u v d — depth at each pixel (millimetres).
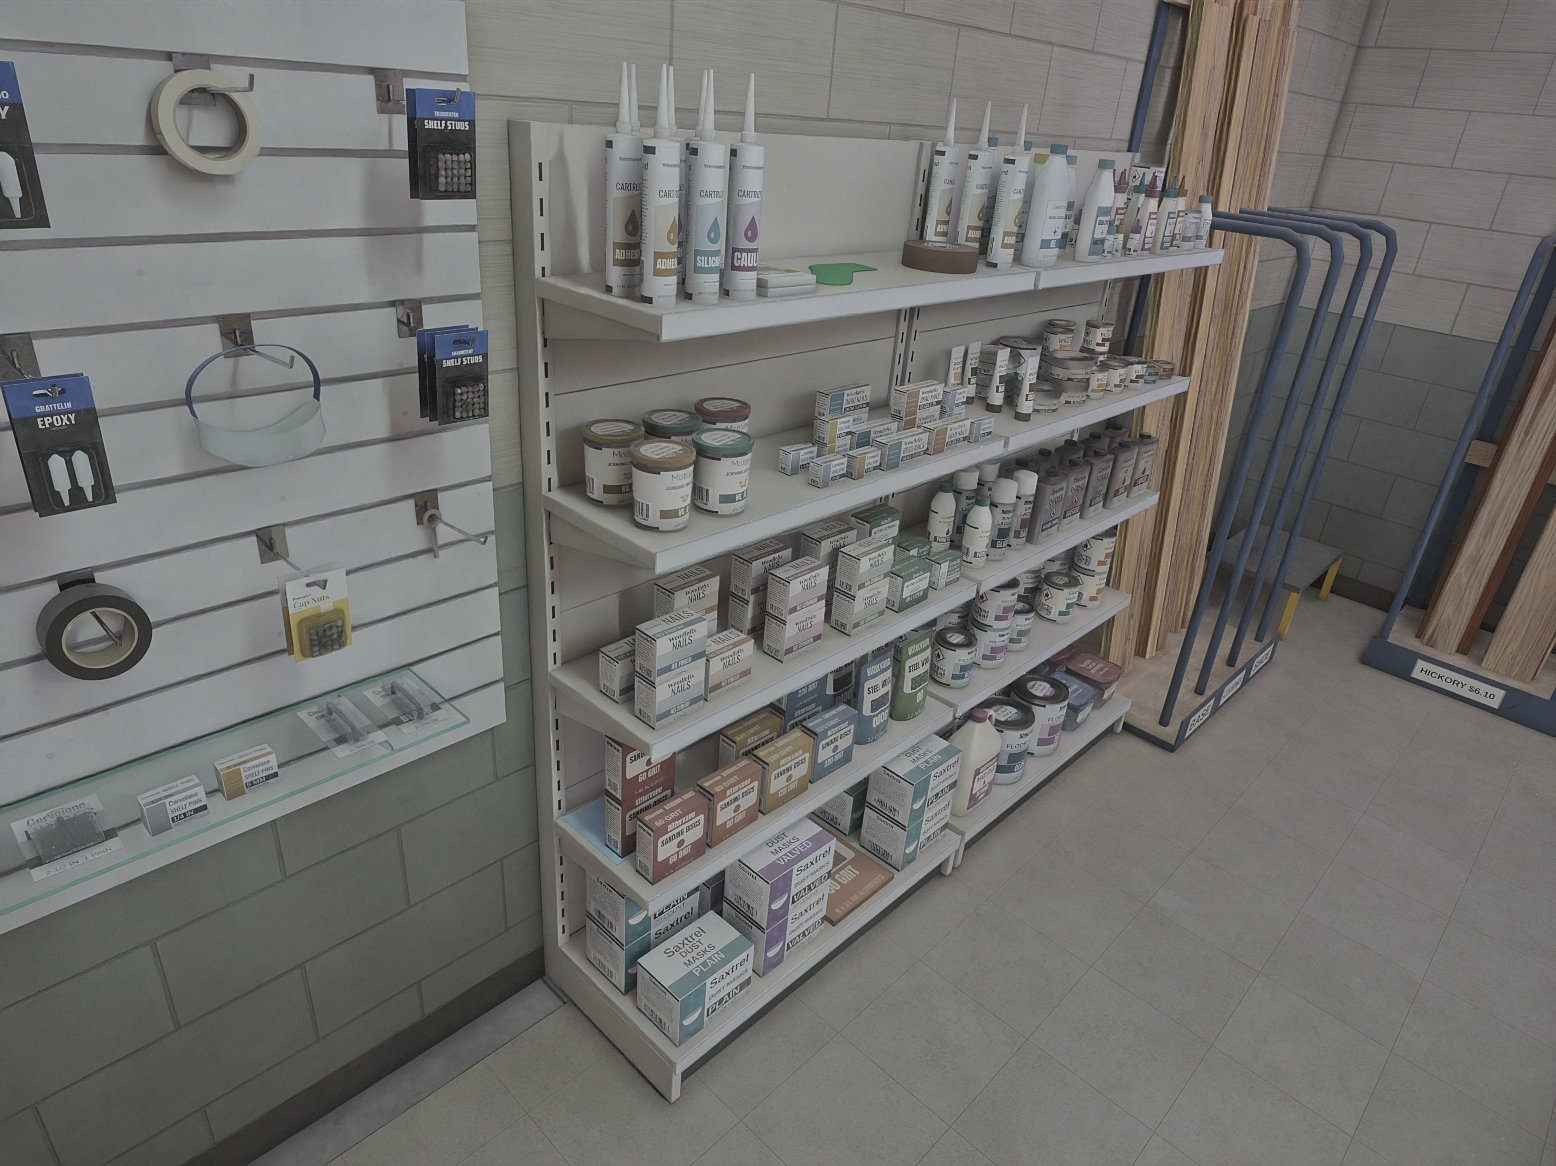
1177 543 3563
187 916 1532
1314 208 4120
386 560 1549
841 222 1969
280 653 1470
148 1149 1635
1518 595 3681
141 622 1246
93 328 1153
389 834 1766
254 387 1300
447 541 1607
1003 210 1915
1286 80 3197
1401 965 2468
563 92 1488
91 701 1294
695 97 1666
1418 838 2933
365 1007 1877
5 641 1195
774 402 2021
